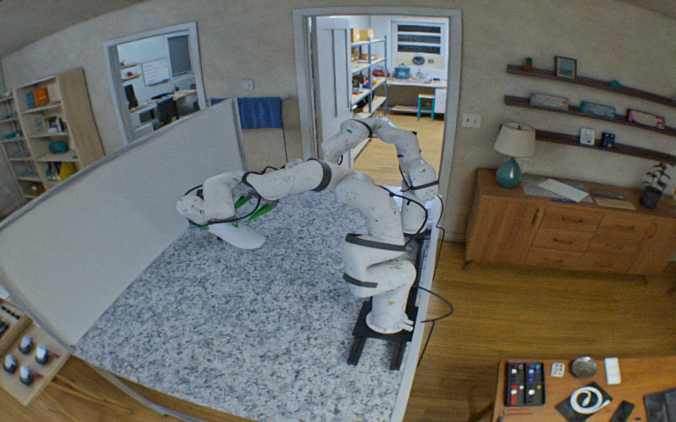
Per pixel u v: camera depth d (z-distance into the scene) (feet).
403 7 5.982
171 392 2.990
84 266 3.671
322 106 8.439
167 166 5.022
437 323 7.022
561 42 5.586
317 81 7.936
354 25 15.708
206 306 4.186
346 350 3.594
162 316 3.994
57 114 9.889
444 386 5.581
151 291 4.393
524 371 3.407
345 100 10.334
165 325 3.862
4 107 10.118
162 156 4.865
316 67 7.702
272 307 4.193
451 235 9.443
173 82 20.628
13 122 10.776
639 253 6.655
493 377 5.637
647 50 4.904
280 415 2.834
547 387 3.148
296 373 3.318
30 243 2.872
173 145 5.054
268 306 4.208
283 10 6.563
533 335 6.453
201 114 5.440
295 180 3.013
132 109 16.695
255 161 9.427
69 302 3.408
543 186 7.126
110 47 7.944
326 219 5.920
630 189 7.058
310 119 8.304
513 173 6.810
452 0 5.650
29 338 3.549
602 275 7.866
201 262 4.966
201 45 7.494
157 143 4.696
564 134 6.885
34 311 2.871
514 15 5.509
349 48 9.583
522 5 5.293
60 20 5.993
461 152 7.913
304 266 4.880
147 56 17.607
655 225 6.062
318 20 6.996
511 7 5.401
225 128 6.352
